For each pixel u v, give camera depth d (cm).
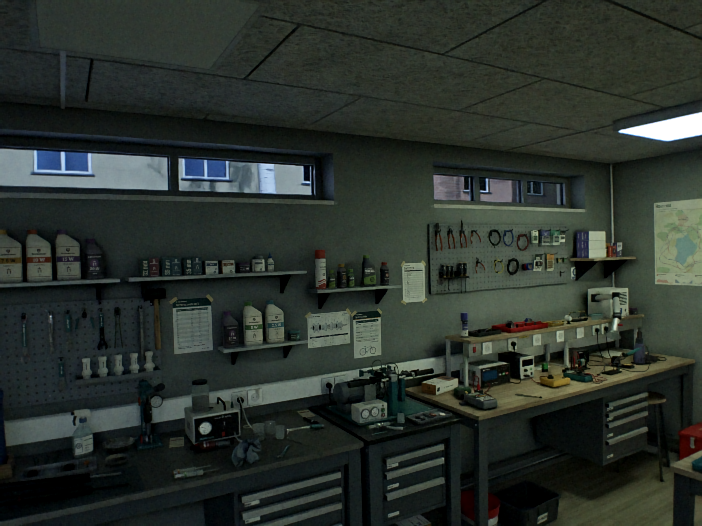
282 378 308.2
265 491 229.8
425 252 361.2
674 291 421.6
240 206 294.8
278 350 306.9
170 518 275.6
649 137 324.0
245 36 176.6
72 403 252.0
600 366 395.4
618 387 355.0
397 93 246.8
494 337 350.5
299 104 260.9
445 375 370.9
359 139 334.0
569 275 439.0
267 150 310.7
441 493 283.7
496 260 393.0
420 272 359.0
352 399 296.2
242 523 226.9
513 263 402.2
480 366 350.9
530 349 407.3
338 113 280.0
